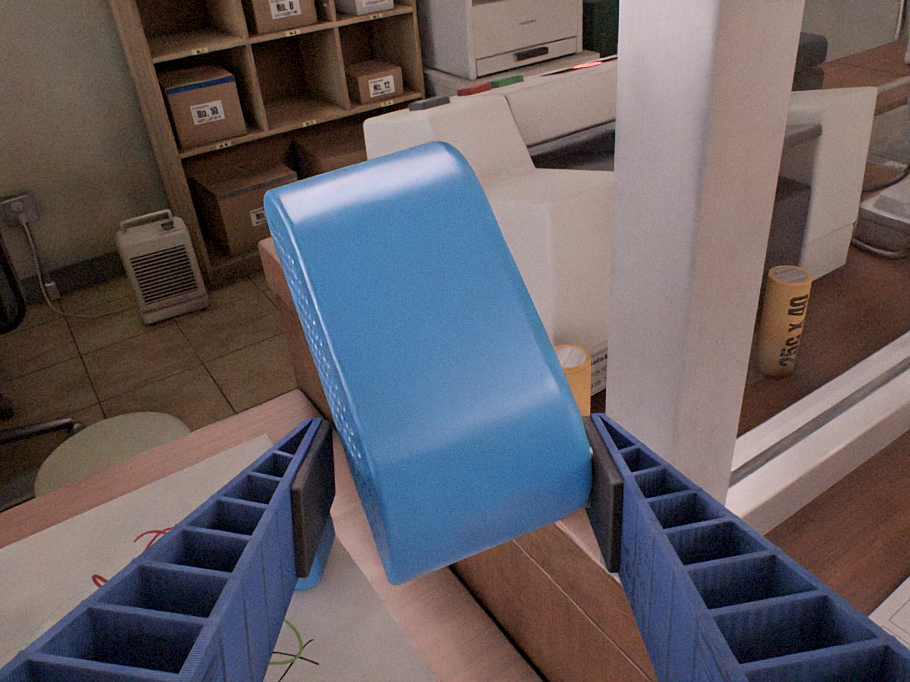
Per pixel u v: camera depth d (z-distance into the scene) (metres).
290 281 0.152
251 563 0.099
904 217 0.592
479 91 0.541
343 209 0.140
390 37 2.825
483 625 0.515
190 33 2.523
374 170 0.147
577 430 0.131
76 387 2.206
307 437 0.143
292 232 0.138
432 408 0.128
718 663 0.079
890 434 0.414
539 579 0.436
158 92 2.276
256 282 2.678
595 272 0.419
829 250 0.550
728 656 0.079
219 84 2.388
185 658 0.087
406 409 0.128
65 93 2.454
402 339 0.132
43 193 2.543
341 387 0.130
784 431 0.394
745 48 0.212
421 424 0.127
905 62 1.066
